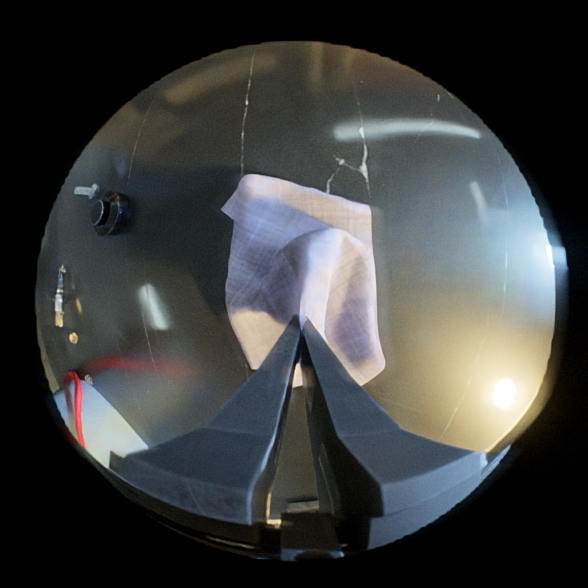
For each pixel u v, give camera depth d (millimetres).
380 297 191
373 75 137
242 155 170
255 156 170
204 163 173
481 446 235
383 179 169
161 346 213
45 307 225
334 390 57
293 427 224
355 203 168
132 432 245
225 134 166
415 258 182
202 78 144
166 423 238
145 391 229
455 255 178
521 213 155
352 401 53
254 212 161
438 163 160
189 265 193
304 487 252
